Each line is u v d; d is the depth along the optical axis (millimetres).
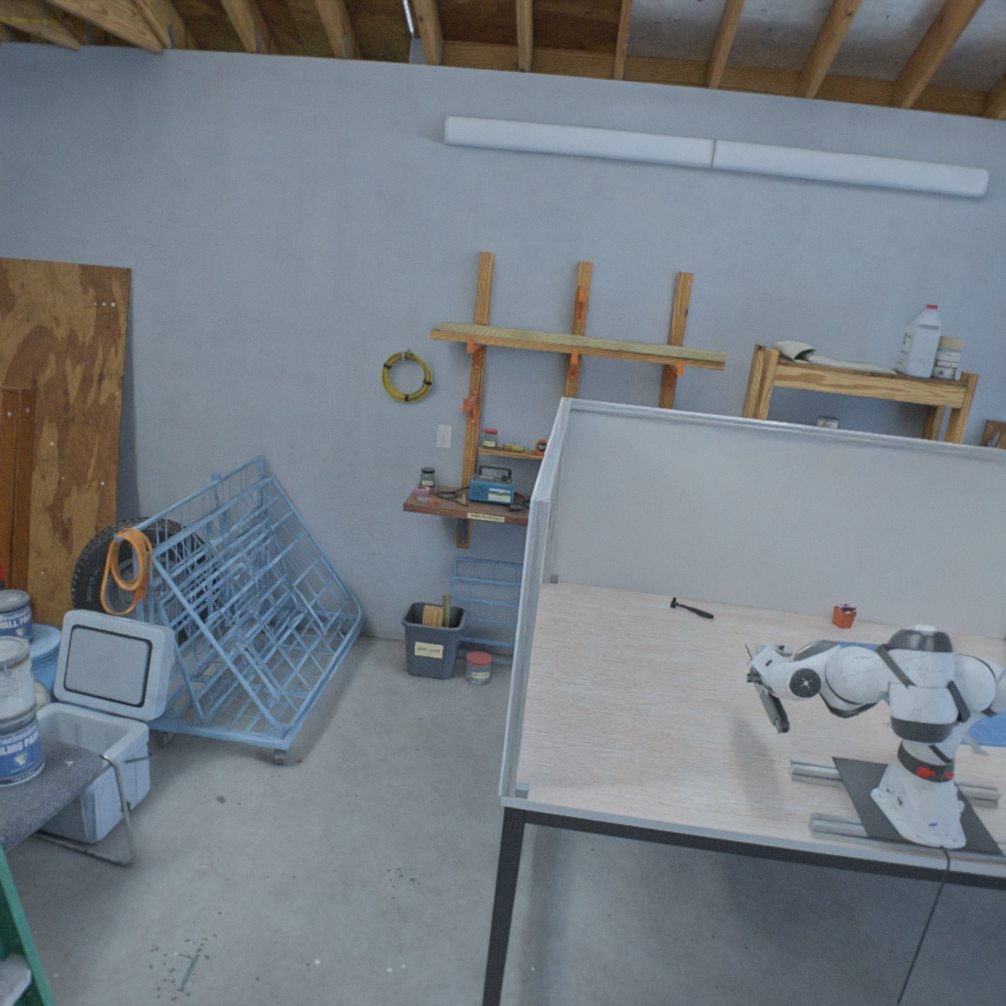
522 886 2564
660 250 3437
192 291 3703
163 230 3631
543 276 3521
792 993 2245
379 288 3611
